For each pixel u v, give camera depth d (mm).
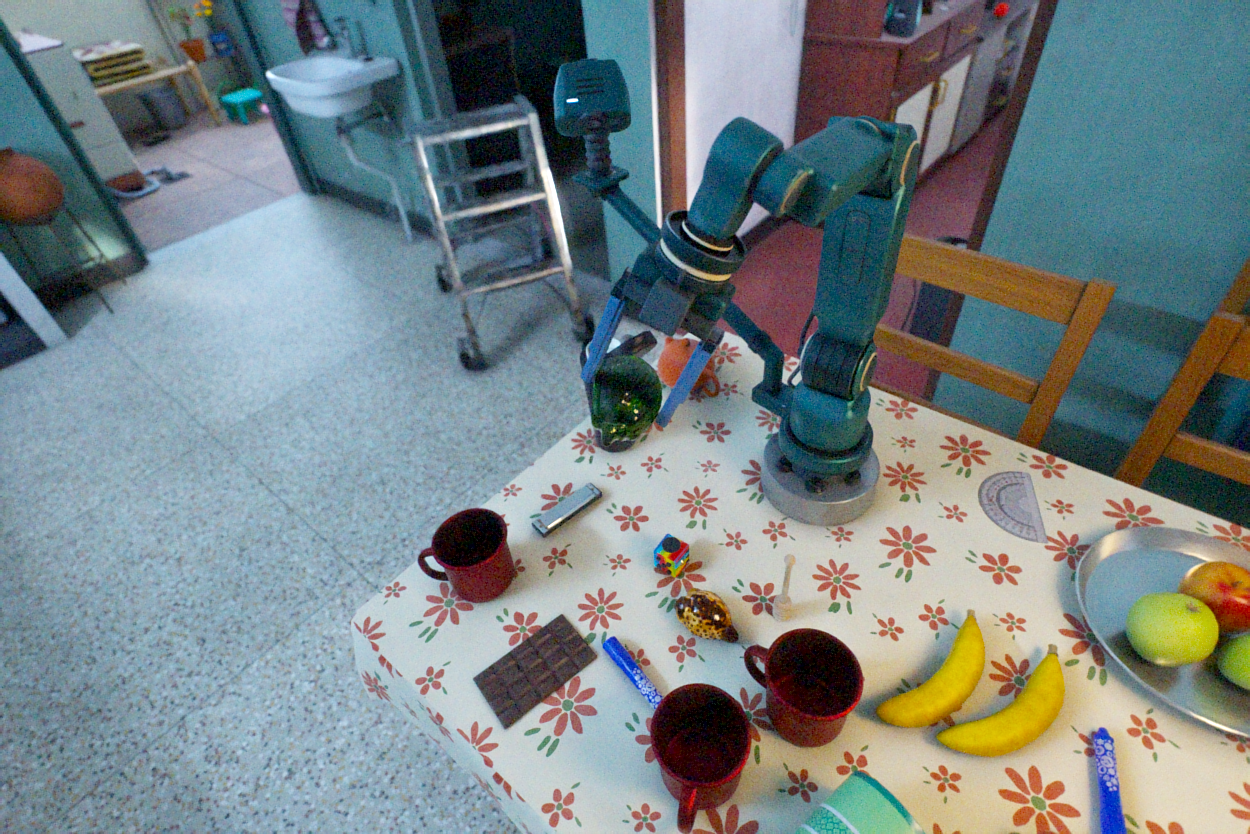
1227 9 1095
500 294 2785
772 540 813
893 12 2366
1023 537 787
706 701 615
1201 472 1199
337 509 1939
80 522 1984
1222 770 587
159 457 2178
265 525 1915
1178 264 1331
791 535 817
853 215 612
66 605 1758
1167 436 889
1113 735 616
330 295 2897
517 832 1268
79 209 2966
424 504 1926
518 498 900
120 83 4442
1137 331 1447
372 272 3025
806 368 727
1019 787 590
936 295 2093
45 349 2742
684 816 541
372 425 2213
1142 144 1264
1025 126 1372
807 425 766
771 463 847
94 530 1955
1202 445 875
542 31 4533
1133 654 669
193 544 1883
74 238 2992
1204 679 645
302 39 2882
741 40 2263
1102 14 1199
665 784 604
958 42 2768
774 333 2417
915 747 622
